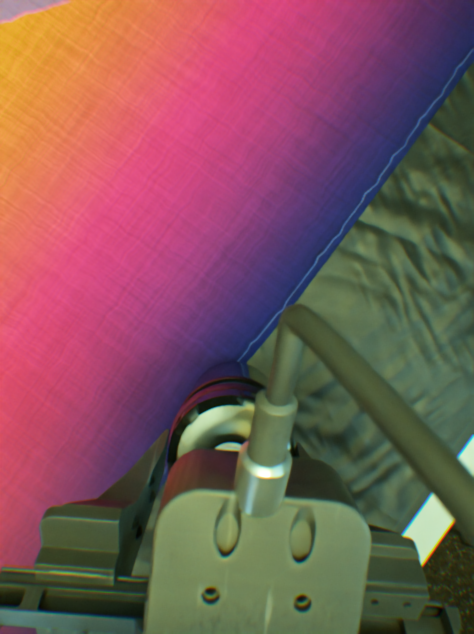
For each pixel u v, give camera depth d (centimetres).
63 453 43.7
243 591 10.4
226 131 44.2
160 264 44.0
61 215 44.3
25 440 43.8
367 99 43.9
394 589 17.4
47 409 43.8
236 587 10.4
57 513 17.5
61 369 43.9
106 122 44.5
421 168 43.7
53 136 44.5
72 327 44.0
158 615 10.4
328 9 44.2
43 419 43.8
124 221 44.2
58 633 18.9
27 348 44.0
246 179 44.0
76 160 44.4
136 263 44.0
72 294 44.1
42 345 44.0
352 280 43.6
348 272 43.6
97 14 44.8
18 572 18.3
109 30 44.7
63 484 43.6
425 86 43.8
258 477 9.6
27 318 44.1
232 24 44.4
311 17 44.3
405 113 43.8
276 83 44.2
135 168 44.3
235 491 10.3
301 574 10.5
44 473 43.7
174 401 43.6
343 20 44.2
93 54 44.7
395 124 43.8
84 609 17.6
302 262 43.6
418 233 43.6
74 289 44.1
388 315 43.4
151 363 43.7
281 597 10.5
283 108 44.1
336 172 43.8
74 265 44.2
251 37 44.3
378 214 43.7
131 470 22.0
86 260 44.1
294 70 44.2
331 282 43.6
